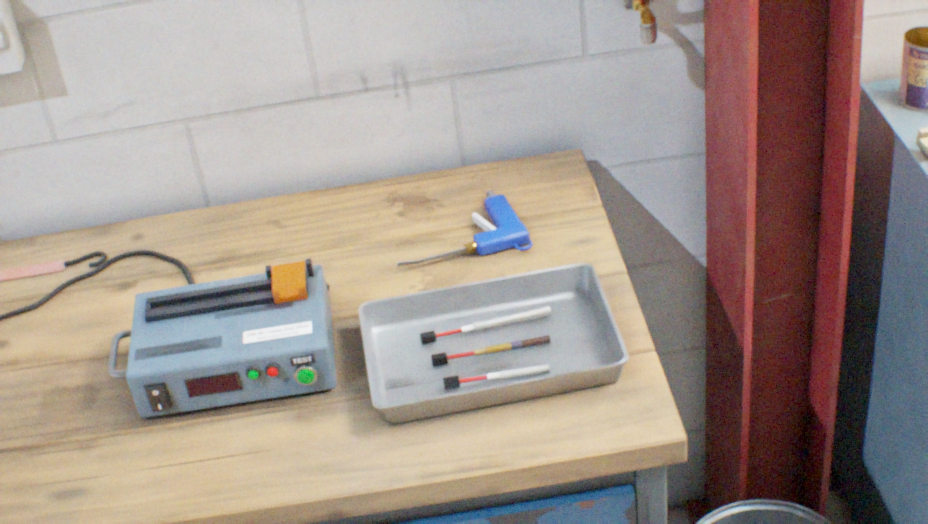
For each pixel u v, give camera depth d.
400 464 1.534
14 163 1.958
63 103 1.912
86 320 1.821
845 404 2.370
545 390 1.589
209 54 1.897
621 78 2.003
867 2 1.975
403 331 1.727
